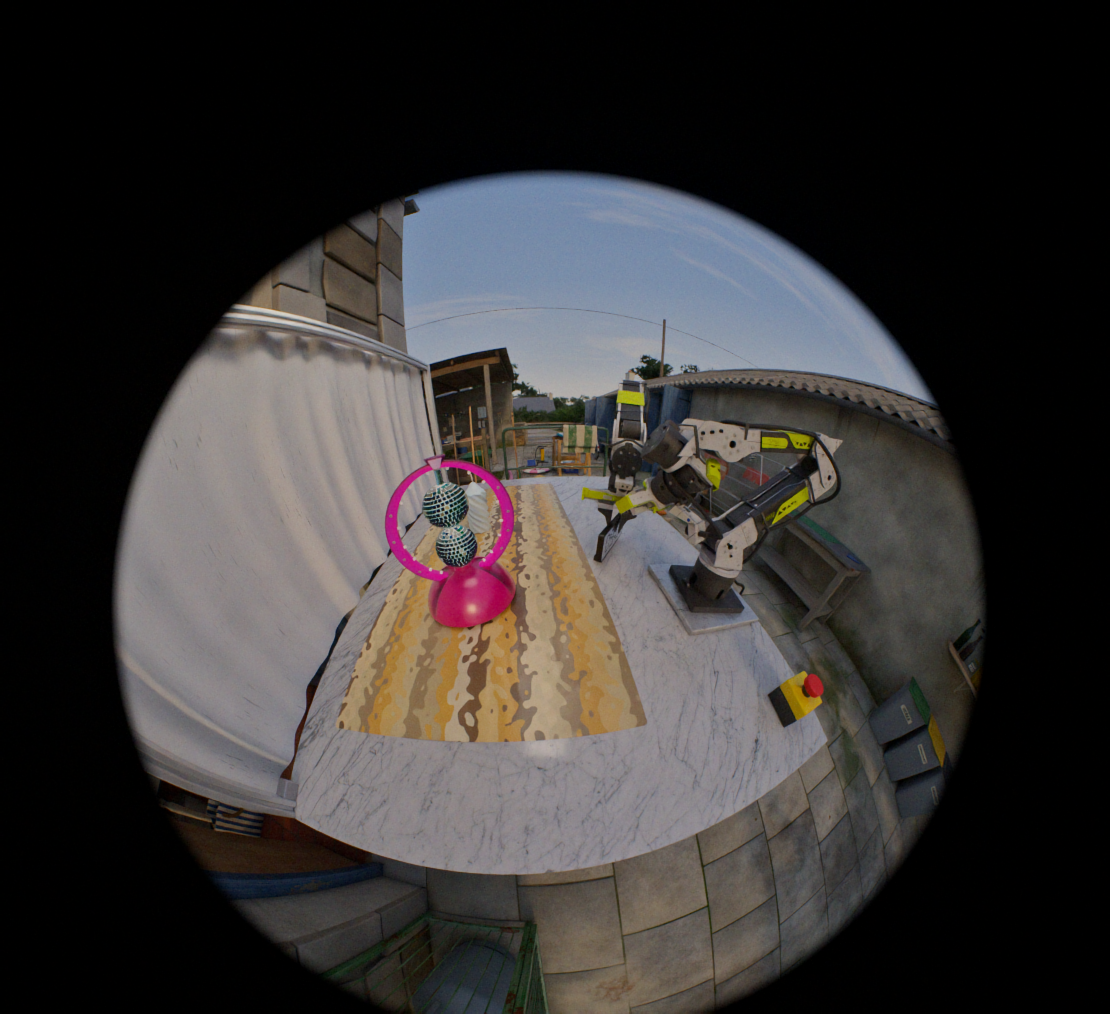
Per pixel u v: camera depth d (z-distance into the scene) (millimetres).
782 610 1527
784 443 181
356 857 444
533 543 607
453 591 379
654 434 264
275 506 212
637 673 333
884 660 639
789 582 1482
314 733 232
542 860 160
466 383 6001
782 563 1714
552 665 347
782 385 993
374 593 481
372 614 429
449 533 341
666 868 504
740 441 205
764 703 267
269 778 135
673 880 454
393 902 264
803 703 205
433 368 3508
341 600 412
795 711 212
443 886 456
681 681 317
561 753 255
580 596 456
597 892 469
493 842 174
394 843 152
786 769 183
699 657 345
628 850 162
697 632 373
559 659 354
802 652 1188
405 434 662
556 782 229
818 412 822
